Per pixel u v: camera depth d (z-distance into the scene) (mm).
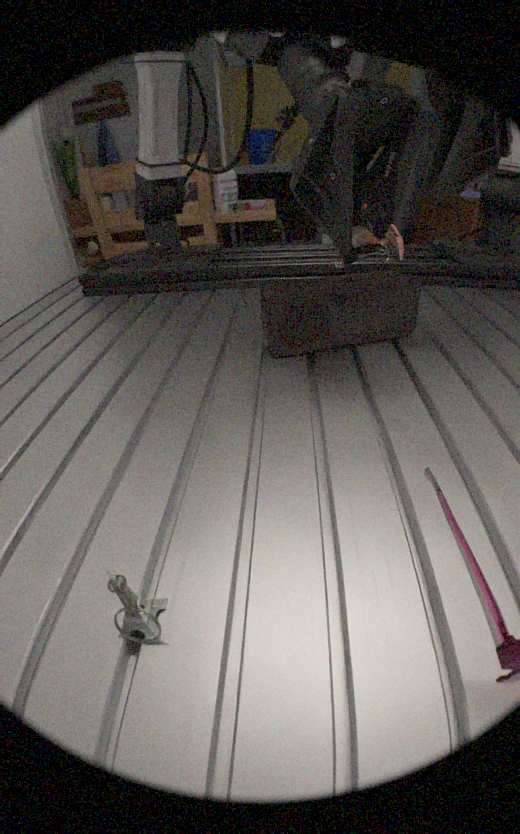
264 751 125
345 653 163
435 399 315
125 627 165
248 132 371
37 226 625
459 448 262
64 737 125
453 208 1737
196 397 338
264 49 254
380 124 242
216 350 417
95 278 606
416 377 352
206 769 119
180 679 150
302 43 246
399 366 365
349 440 277
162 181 542
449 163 267
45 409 336
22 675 149
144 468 264
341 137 224
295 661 155
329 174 263
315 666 152
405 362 386
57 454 281
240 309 523
